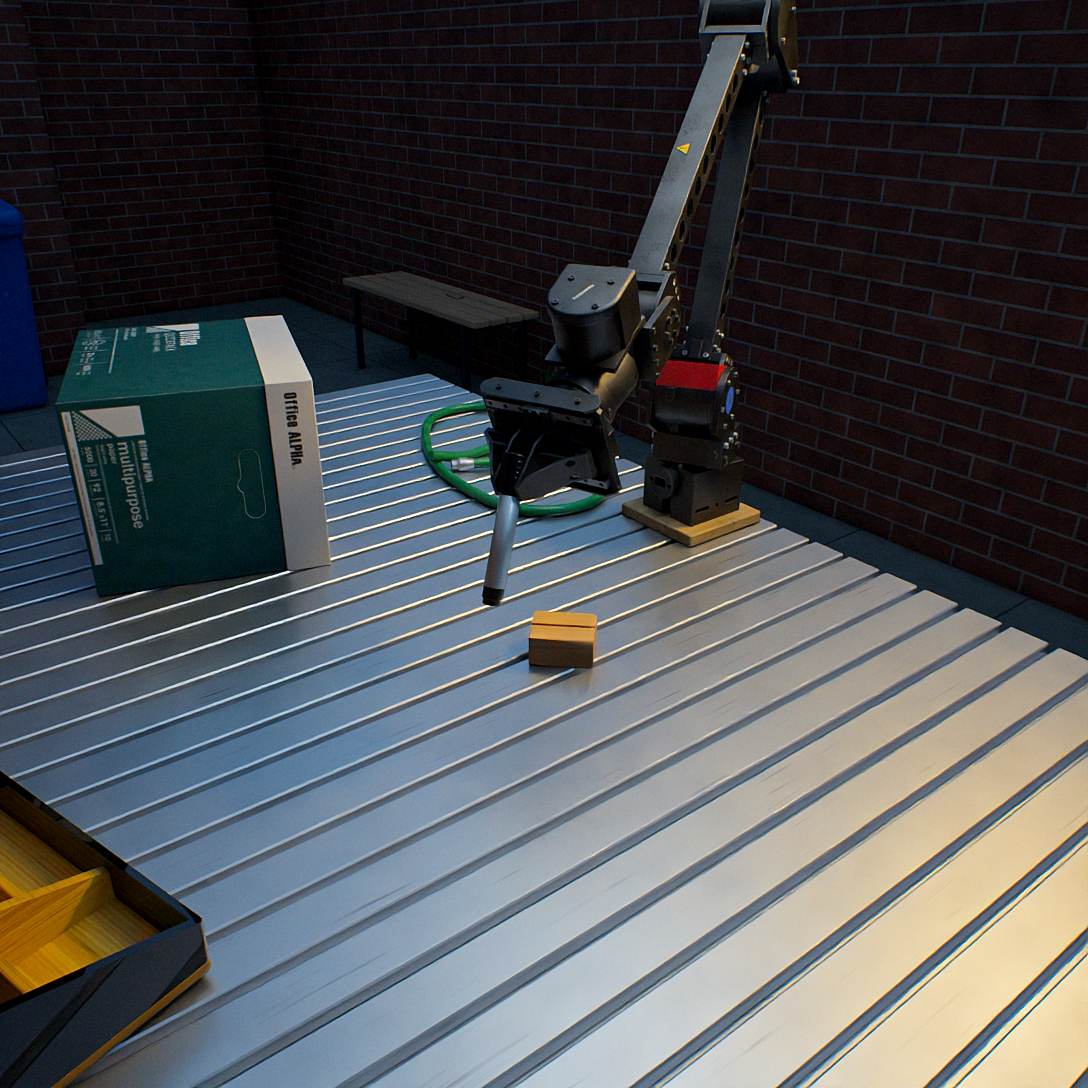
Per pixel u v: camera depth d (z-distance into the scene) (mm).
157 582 1029
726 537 1152
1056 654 925
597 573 1069
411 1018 568
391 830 708
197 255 6215
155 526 1003
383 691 865
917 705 850
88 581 1047
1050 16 2437
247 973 596
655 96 3537
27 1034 492
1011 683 881
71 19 5360
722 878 667
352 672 892
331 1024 564
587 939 629
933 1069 540
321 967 600
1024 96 2536
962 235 2766
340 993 583
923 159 2798
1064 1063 544
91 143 5630
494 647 932
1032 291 2652
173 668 897
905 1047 552
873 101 2872
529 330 4527
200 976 584
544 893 665
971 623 976
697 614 990
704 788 750
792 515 3427
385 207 5268
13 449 3983
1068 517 2740
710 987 588
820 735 826
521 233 4380
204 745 799
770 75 1062
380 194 5273
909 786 753
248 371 1021
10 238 4095
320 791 745
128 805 730
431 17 4484
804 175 3127
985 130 2638
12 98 4410
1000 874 671
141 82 5676
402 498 1253
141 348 1103
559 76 3910
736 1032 560
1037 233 2601
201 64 5836
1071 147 2479
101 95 5576
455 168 4652
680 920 634
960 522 3014
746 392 3568
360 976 594
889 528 3229
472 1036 557
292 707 843
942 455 3002
